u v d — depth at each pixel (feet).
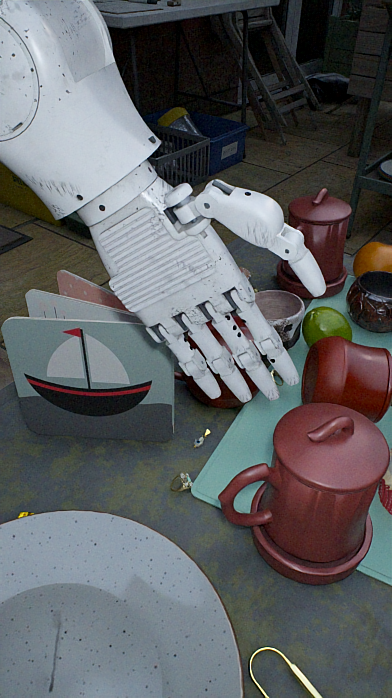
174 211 1.032
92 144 0.903
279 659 1.296
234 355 1.249
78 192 0.943
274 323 2.026
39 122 0.859
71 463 1.750
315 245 2.397
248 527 1.579
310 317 2.097
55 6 0.880
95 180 0.932
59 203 0.970
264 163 9.338
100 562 1.430
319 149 9.999
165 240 1.057
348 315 2.439
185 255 1.069
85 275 6.257
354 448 1.269
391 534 1.561
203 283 1.114
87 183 0.933
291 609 1.392
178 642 1.277
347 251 6.868
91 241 6.922
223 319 1.191
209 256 1.064
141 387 1.674
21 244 6.801
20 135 0.875
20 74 0.817
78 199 0.958
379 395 1.744
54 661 1.252
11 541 1.442
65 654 1.264
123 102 0.995
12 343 1.589
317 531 1.329
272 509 1.411
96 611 1.345
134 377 1.650
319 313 2.087
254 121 11.338
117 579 1.401
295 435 1.307
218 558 1.500
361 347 1.812
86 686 1.212
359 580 1.458
